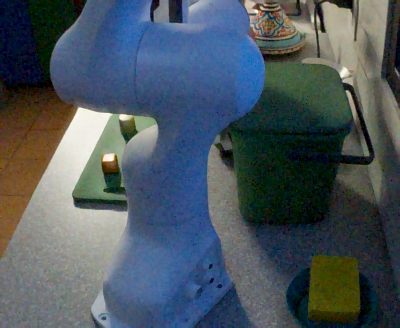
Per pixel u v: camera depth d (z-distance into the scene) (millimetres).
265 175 784
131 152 630
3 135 2864
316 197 806
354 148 1015
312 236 823
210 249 705
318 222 848
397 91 774
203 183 655
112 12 500
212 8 769
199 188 649
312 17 1561
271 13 1344
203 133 569
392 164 778
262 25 1353
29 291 751
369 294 679
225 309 714
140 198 639
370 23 911
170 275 663
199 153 602
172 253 668
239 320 697
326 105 761
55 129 2877
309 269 717
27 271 786
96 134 1103
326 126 714
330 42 1444
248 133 732
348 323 623
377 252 783
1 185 2475
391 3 770
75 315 713
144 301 654
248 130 725
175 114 548
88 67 541
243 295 733
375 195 894
